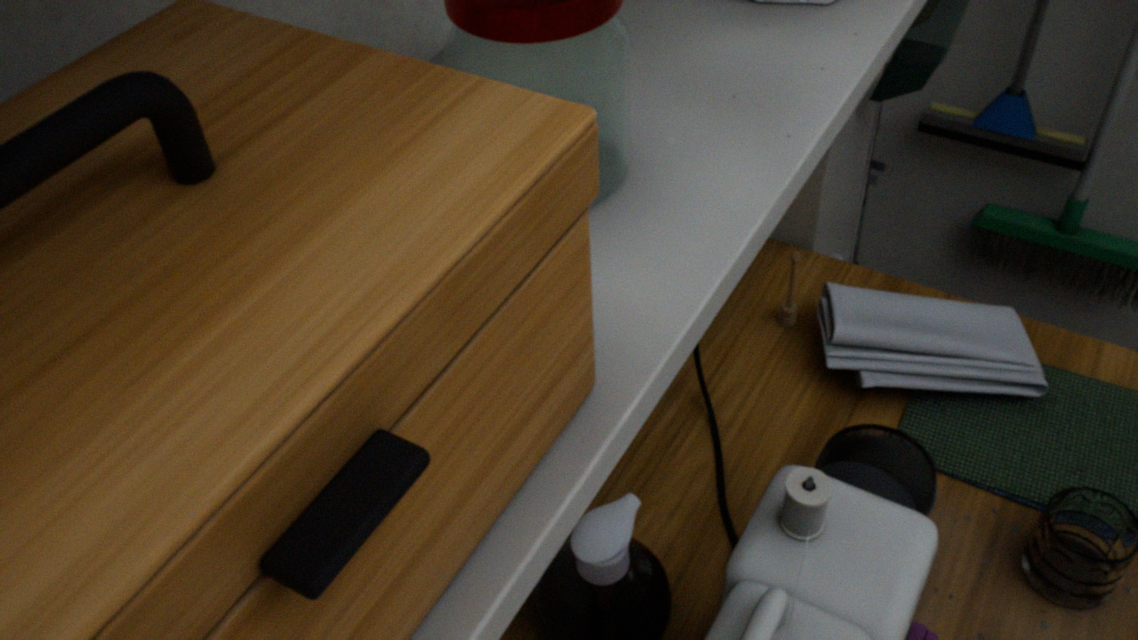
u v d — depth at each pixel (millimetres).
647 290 412
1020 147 1576
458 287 256
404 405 252
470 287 262
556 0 382
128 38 337
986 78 1605
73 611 181
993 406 1099
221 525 204
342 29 490
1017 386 1091
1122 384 1120
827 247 1397
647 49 552
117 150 288
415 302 240
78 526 195
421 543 286
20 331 235
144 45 333
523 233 278
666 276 418
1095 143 1520
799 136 486
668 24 572
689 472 1060
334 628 258
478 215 259
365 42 508
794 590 641
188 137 266
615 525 827
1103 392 1106
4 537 194
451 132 287
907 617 631
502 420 307
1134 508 997
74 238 260
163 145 266
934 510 1013
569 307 323
